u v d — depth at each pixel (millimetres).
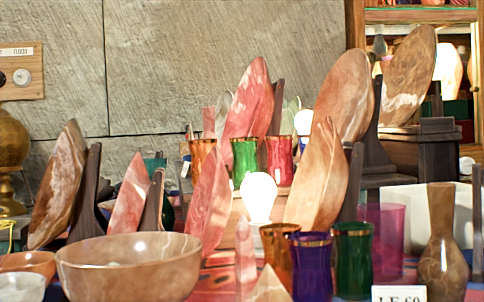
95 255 673
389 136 1110
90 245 670
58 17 1805
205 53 1877
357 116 1093
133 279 539
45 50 1805
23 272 667
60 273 572
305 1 1914
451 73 2100
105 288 539
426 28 1119
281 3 1903
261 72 1205
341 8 1935
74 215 936
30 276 663
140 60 1847
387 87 1249
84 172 936
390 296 595
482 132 2065
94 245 674
